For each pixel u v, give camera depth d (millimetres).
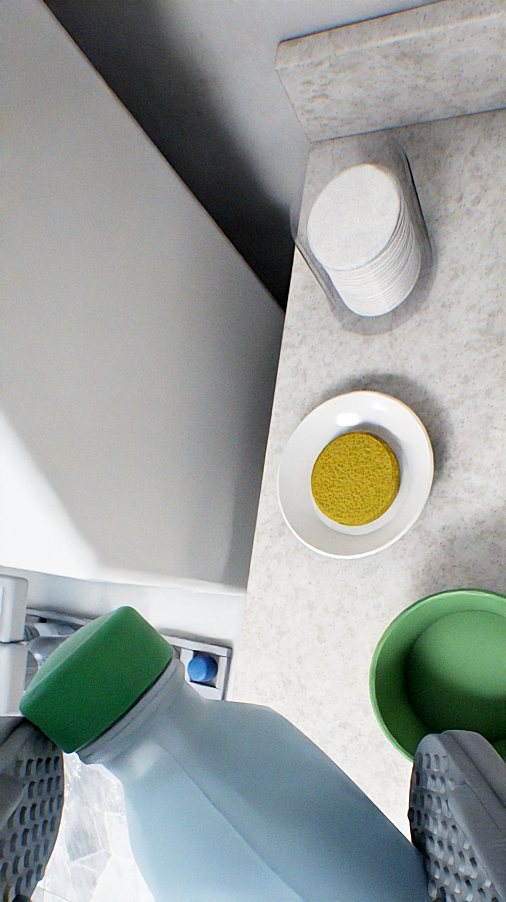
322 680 423
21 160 268
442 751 101
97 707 93
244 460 503
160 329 375
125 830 1648
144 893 1633
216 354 436
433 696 386
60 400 313
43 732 99
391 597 399
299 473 407
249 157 450
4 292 272
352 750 417
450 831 94
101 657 92
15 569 677
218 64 373
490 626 369
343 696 417
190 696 105
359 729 414
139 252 346
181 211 372
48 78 273
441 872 98
